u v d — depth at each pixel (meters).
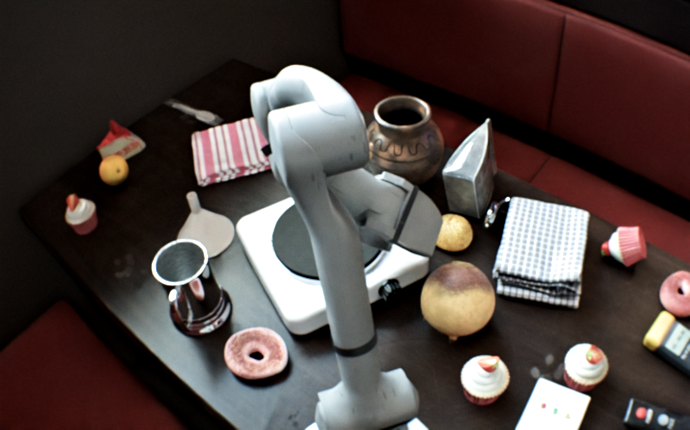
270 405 0.805
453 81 1.622
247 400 0.812
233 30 1.467
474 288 0.804
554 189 1.476
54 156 1.183
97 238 1.063
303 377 0.837
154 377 1.662
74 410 1.091
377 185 0.774
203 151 1.201
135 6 1.188
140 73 1.289
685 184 1.278
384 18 1.641
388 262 0.912
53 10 1.018
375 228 0.769
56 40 1.059
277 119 0.463
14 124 1.058
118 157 1.141
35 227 1.100
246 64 1.473
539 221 0.932
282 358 0.839
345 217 0.519
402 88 1.860
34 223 1.107
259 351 0.859
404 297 0.929
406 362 0.844
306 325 0.861
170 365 0.858
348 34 1.786
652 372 0.782
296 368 0.848
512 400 0.783
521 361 0.827
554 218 0.935
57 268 1.312
